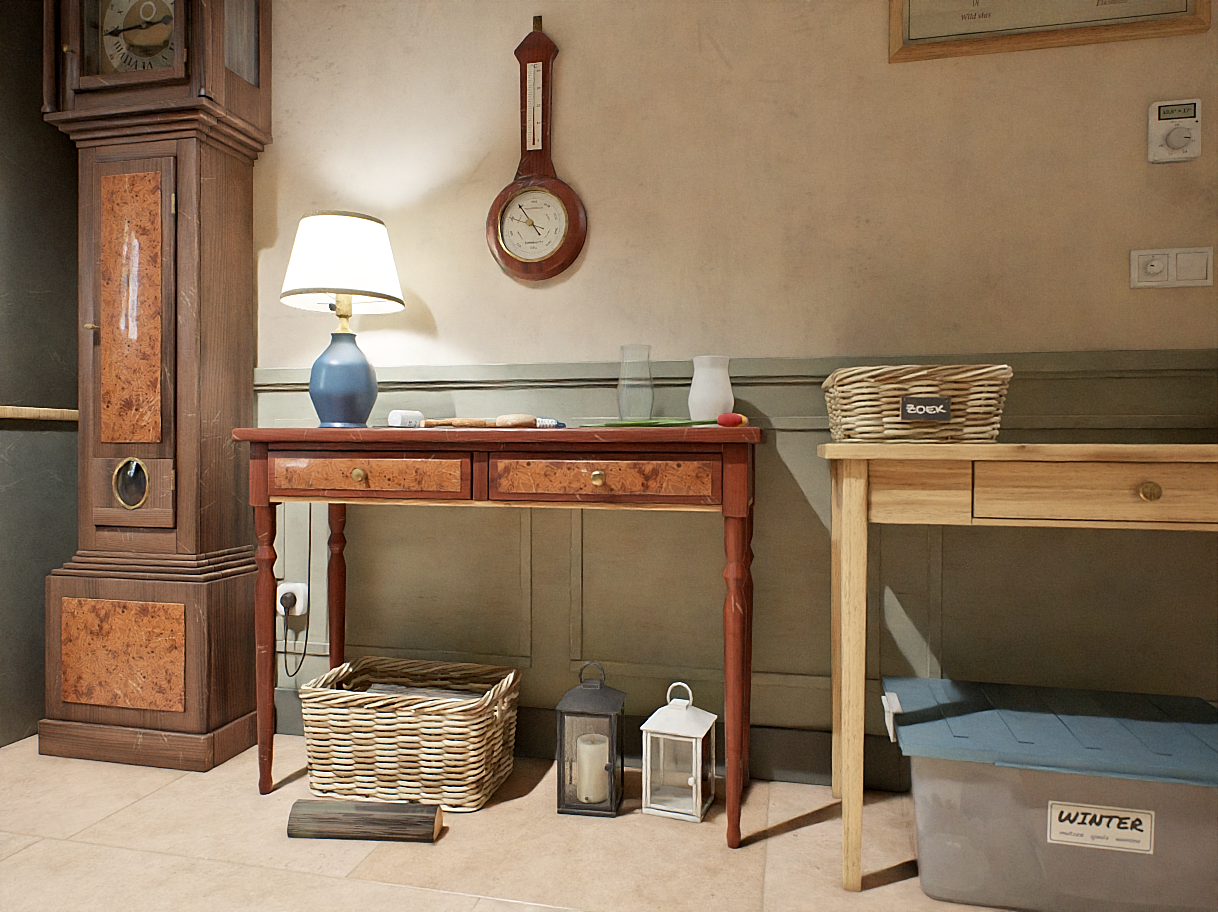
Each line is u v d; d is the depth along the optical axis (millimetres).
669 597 1884
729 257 1848
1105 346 1676
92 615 1919
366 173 2052
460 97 1994
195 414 1901
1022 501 1301
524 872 1420
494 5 1973
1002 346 1720
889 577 1774
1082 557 1688
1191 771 1210
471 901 1329
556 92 1938
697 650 1870
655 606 1891
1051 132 1696
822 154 1801
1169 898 1259
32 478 2072
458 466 1607
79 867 1430
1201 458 1221
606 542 1917
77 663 1929
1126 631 1670
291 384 2091
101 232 1943
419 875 1409
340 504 1996
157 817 1624
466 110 1990
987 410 1344
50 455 2122
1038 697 1558
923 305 1755
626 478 1530
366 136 2052
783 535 1825
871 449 1328
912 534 1763
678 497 1511
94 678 1918
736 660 1496
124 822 1602
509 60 1965
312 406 2090
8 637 2011
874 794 1747
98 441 1949
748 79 1836
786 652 1825
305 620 2098
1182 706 1507
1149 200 1656
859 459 1350
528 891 1359
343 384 1785
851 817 1361
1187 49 1639
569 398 1935
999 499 1308
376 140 2045
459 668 1911
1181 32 1629
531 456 1576
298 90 2094
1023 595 1714
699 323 1865
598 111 1915
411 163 2024
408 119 2025
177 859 1459
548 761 1923
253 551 2092
